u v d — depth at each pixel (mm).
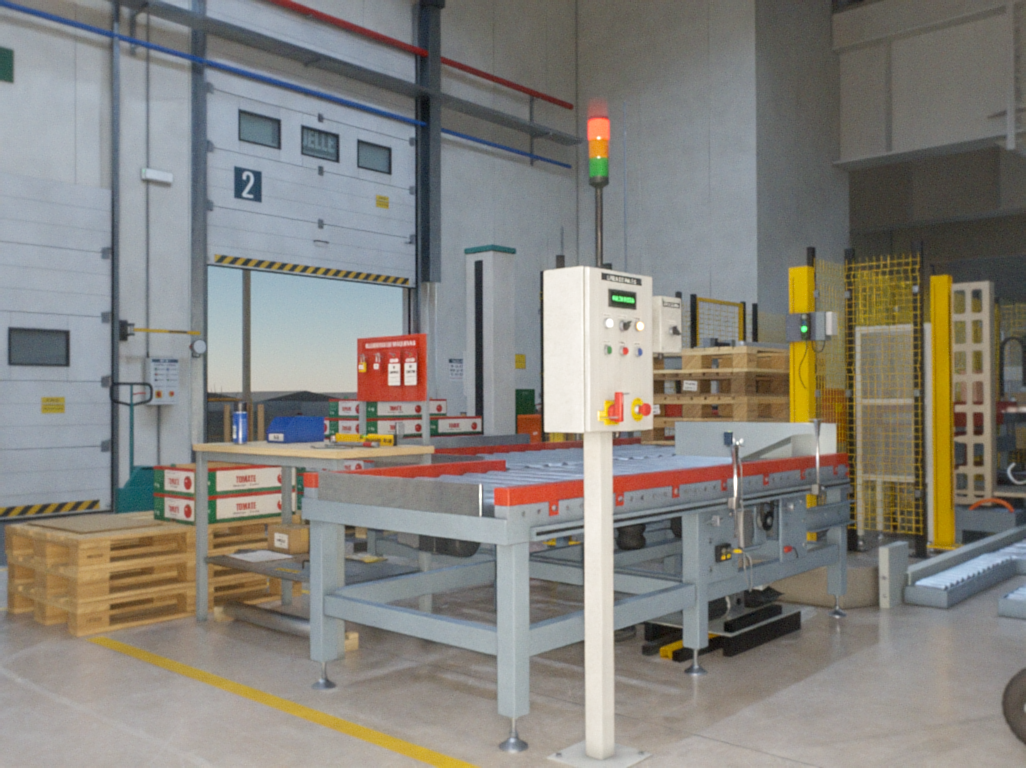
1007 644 4053
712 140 13130
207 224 9907
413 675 3634
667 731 3007
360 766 2730
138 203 9436
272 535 4752
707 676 3603
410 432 7096
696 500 3607
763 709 3216
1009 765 2715
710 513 3682
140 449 9418
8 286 8450
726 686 3476
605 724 2759
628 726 3054
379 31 11777
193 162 9879
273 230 10506
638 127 13945
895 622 4462
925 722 3080
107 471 9090
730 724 3069
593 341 2645
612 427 2706
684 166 13423
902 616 4584
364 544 6702
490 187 13232
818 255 14093
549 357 2719
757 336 10366
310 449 4001
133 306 9384
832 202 14488
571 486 3039
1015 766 2708
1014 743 2889
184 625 4465
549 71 14224
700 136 13256
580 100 14660
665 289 13614
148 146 9500
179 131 9773
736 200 12879
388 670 3703
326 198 11047
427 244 12133
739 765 2724
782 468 4129
